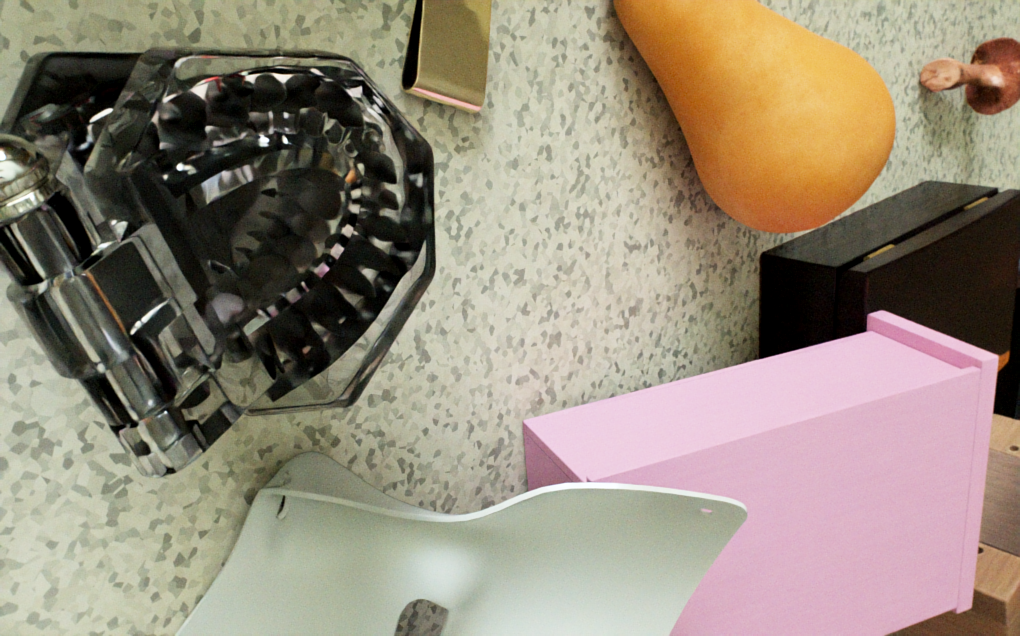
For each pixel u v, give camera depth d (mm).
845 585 330
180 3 219
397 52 261
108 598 238
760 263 401
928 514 335
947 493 335
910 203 449
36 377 215
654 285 357
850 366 341
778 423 299
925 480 329
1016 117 546
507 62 287
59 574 228
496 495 324
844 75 306
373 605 263
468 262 293
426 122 272
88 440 226
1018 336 2688
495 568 276
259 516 253
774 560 313
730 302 393
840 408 305
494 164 292
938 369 332
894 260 375
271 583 260
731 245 385
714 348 392
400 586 259
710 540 267
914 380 326
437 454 302
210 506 252
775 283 398
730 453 292
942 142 490
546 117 302
